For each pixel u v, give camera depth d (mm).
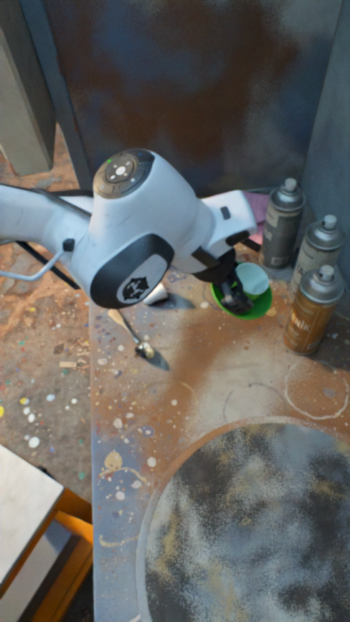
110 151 849
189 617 467
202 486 546
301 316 640
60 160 2493
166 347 756
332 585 475
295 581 480
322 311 609
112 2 632
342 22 683
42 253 2063
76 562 1105
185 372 726
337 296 595
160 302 814
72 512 815
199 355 743
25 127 608
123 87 743
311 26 698
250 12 668
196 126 827
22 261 2041
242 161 913
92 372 737
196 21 669
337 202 804
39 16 625
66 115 761
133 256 433
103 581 556
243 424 592
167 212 429
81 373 1672
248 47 713
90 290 450
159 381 719
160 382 718
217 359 736
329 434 577
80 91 739
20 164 659
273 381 706
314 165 887
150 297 797
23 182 2395
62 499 742
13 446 1519
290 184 683
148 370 732
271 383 704
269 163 927
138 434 668
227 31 688
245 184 969
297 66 752
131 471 636
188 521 523
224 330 769
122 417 686
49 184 2369
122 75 725
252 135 861
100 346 766
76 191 510
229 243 512
